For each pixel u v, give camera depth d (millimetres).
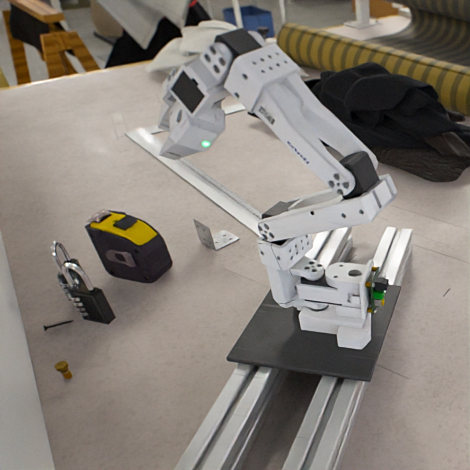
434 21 1732
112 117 1160
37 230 806
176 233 808
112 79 1356
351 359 549
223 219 843
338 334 556
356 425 540
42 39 2417
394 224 843
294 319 595
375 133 1009
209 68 413
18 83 2968
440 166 961
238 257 763
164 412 547
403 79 934
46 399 557
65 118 1149
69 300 664
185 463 457
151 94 1277
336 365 542
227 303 684
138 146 1047
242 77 404
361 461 508
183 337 634
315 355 552
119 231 665
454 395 574
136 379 581
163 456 507
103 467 497
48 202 871
